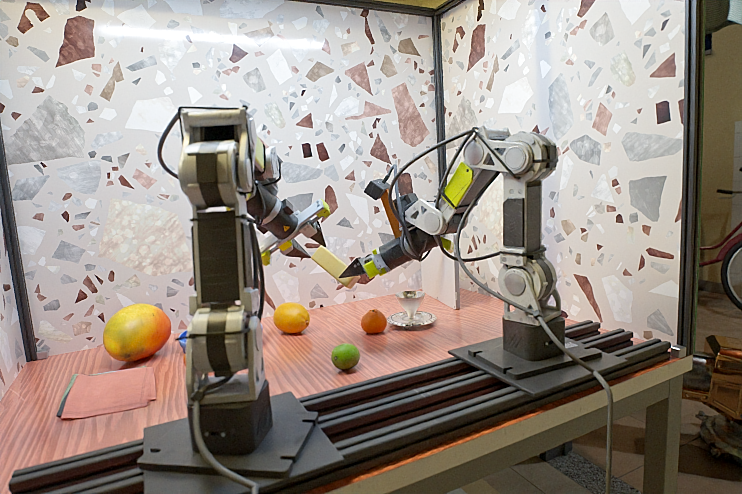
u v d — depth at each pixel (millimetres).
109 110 1027
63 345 1031
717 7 2492
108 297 1063
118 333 902
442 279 1257
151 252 1095
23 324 977
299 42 1204
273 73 1182
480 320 1097
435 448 586
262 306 612
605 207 948
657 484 852
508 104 1159
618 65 884
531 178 707
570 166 1014
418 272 1437
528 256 744
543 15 1029
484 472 630
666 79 807
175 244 1117
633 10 844
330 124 1263
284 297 1253
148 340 936
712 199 4029
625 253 919
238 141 586
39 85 964
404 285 1419
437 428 589
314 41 1221
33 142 970
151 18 1046
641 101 852
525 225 724
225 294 545
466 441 598
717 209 4000
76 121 1001
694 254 792
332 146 1272
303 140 1234
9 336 895
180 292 1133
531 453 669
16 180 963
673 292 840
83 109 1005
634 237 897
